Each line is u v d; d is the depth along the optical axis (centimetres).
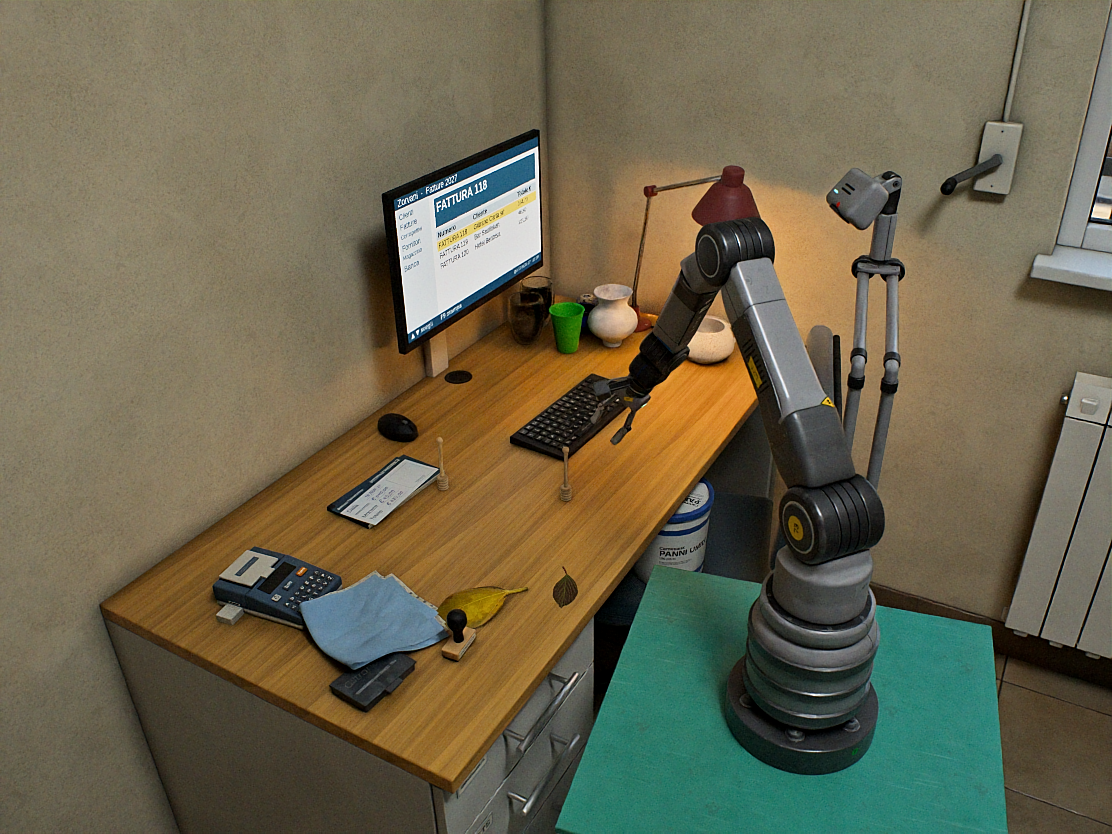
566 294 259.4
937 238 203.6
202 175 150.6
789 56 202.0
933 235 203.8
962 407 217.8
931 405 221.3
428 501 175.9
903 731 129.3
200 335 158.1
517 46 219.1
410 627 145.6
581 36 223.5
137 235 142.7
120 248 140.6
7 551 135.8
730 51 207.8
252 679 137.8
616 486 179.0
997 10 178.6
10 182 123.4
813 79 201.7
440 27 193.3
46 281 131.4
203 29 143.9
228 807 163.3
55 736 150.7
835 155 206.6
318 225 176.4
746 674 127.2
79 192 132.5
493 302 236.9
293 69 161.8
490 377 217.6
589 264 251.3
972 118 189.5
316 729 133.9
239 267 162.0
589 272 252.5
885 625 147.4
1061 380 203.7
